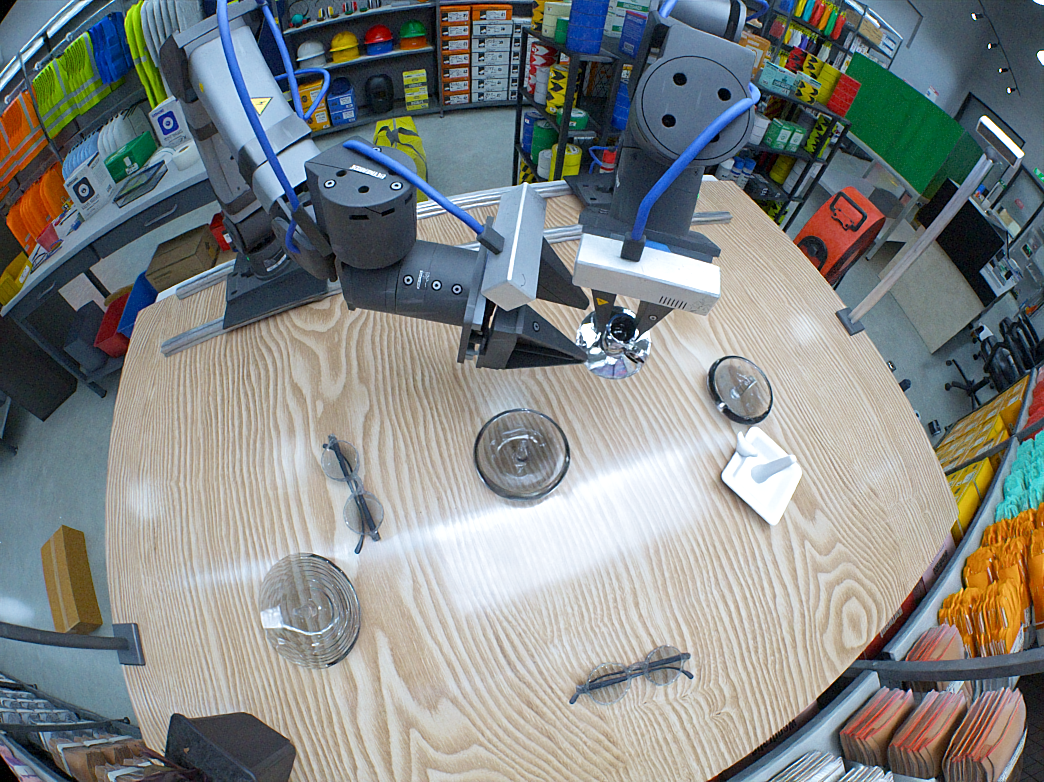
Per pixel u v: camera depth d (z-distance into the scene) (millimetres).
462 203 634
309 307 513
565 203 687
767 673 327
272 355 467
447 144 2355
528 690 314
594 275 220
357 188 179
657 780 263
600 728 297
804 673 324
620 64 968
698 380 516
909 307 2058
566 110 1092
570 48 938
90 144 1064
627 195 237
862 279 2200
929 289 1841
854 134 1985
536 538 395
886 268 2174
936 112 1218
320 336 490
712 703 311
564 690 317
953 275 1605
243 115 190
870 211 1257
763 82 1154
